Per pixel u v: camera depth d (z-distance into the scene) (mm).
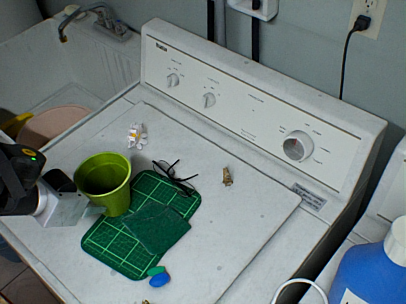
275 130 986
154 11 1393
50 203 734
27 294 1824
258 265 854
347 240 876
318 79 1089
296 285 926
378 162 1125
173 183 968
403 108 968
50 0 1872
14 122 1598
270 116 980
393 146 1057
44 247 890
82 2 1686
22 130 1519
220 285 808
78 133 1140
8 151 652
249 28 1145
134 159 1032
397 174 828
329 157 917
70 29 1594
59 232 912
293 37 1060
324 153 922
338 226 985
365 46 936
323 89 1099
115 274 838
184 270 833
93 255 866
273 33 1097
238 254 847
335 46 990
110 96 1685
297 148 918
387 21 866
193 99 1129
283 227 907
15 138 1631
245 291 821
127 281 827
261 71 987
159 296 802
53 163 1076
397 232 571
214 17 1213
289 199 924
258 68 995
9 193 676
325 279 825
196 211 921
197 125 1127
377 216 896
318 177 958
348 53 978
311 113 904
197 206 925
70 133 1235
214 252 854
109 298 807
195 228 894
